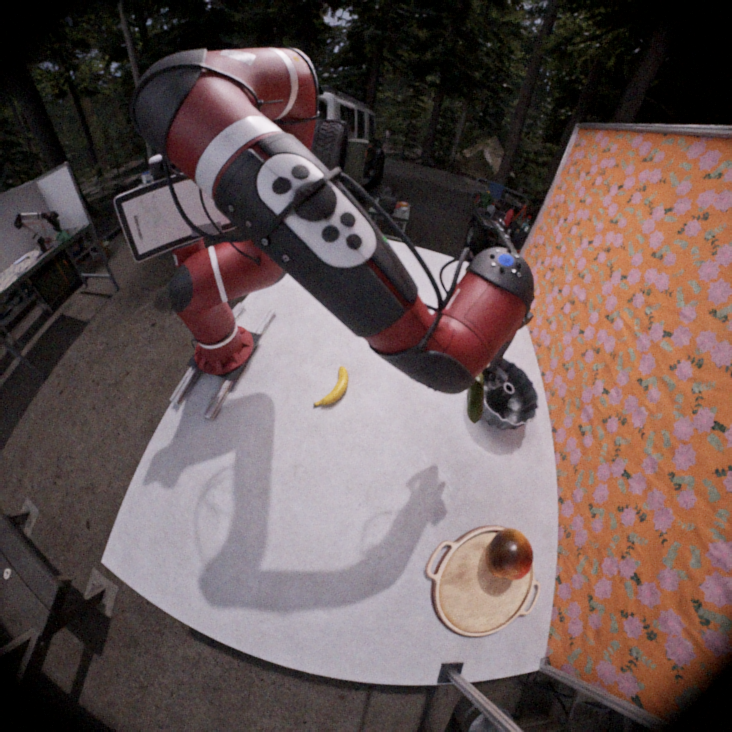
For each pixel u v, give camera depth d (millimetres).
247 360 790
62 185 916
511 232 1929
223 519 498
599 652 185
